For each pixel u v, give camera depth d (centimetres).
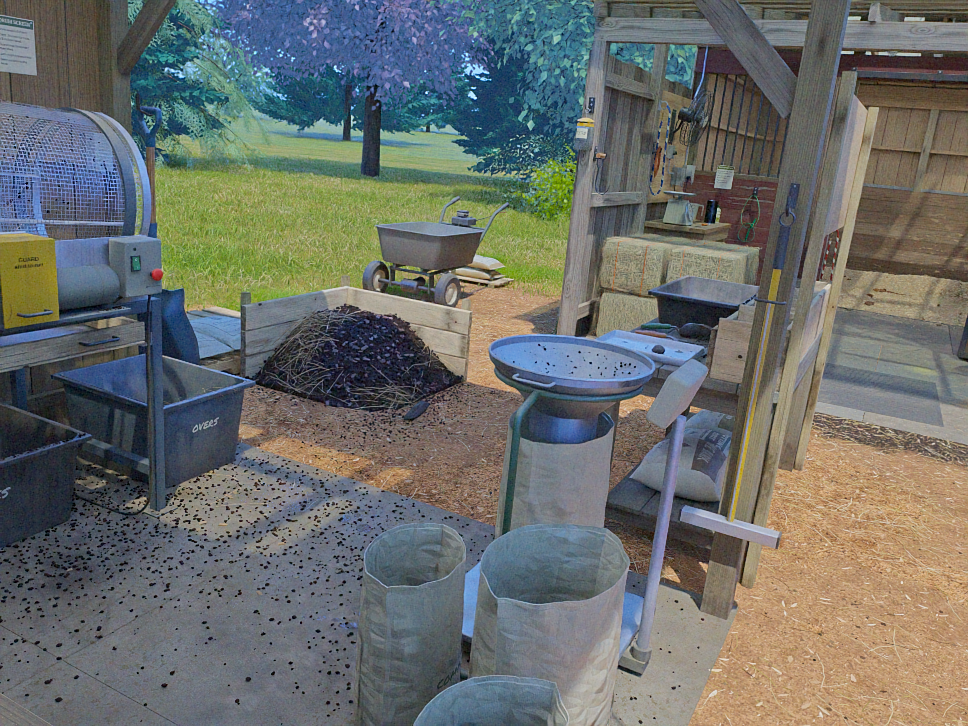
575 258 547.0
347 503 314.7
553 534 183.5
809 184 221.3
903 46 433.5
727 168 735.7
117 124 277.4
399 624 176.8
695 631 250.9
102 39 339.5
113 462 321.6
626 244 550.5
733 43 225.6
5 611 229.4
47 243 222.7
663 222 658.9
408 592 174.6
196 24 2008.6
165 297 372.4
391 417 412.8
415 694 183.3
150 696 201.4
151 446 280.5
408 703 184.0
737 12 223.5
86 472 320.4
